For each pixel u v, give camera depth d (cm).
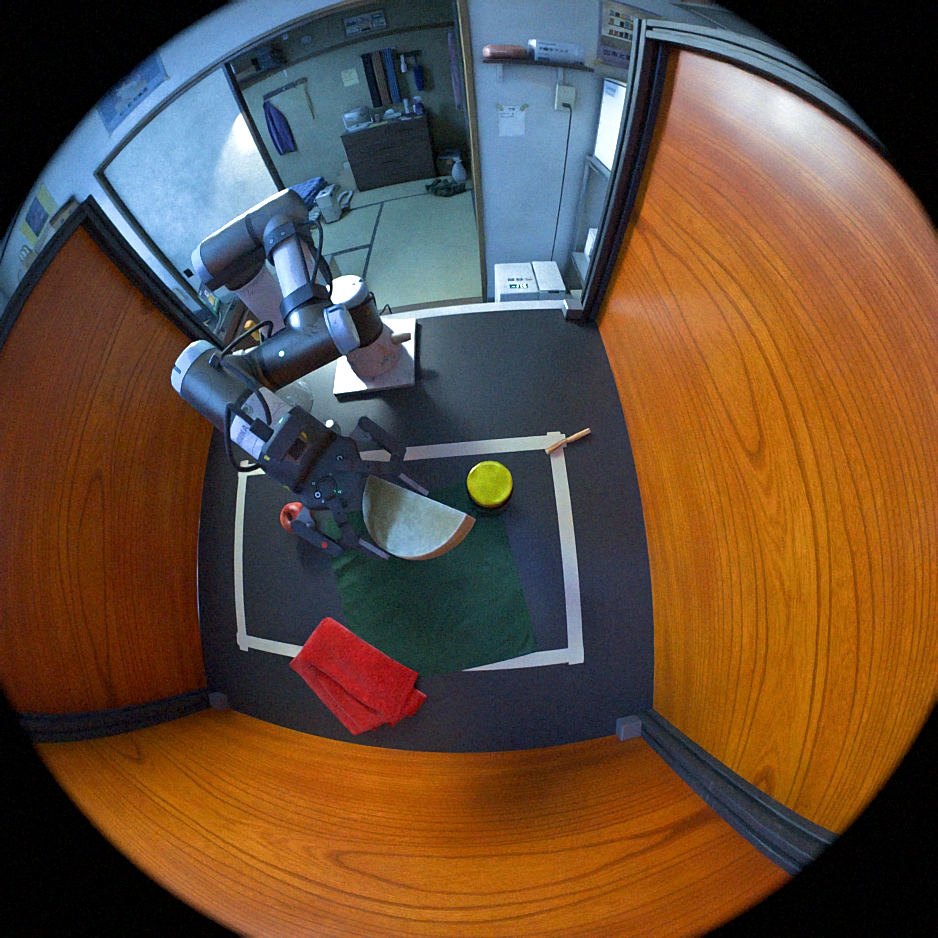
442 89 161.6
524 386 65.8
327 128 183.0
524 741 45.4
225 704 46.7
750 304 22.6
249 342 143.5
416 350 70.3
